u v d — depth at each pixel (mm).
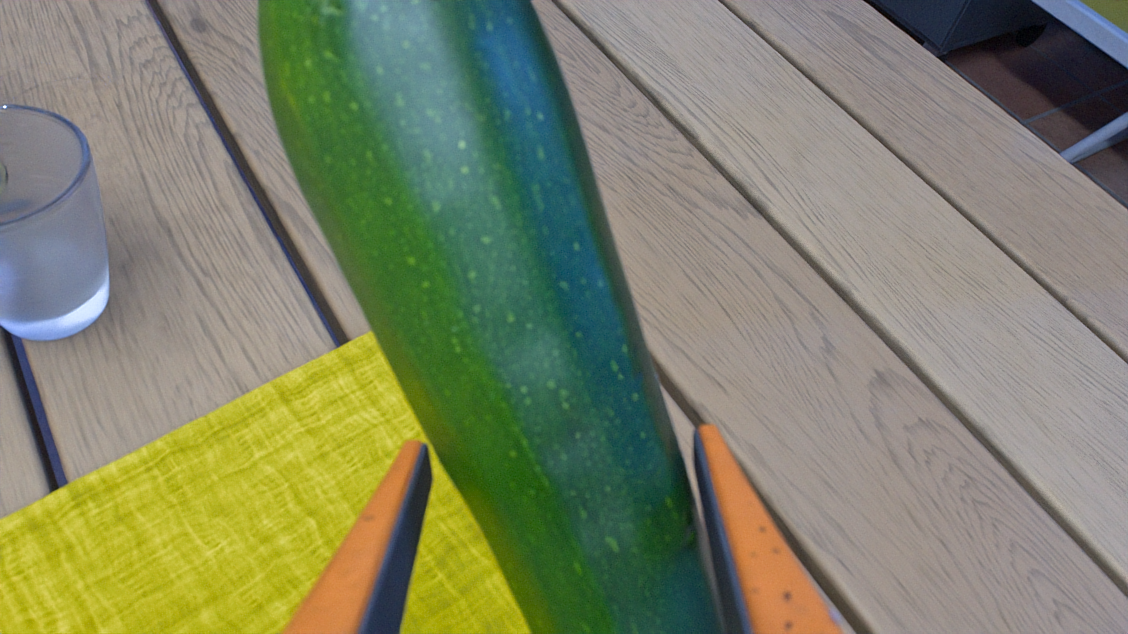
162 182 300
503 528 146
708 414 277
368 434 250
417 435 253
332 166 132
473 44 129
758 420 278
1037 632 247
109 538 218
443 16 127
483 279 133
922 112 409
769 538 127
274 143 322
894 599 246
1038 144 409
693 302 306
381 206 131
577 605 144
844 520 260
